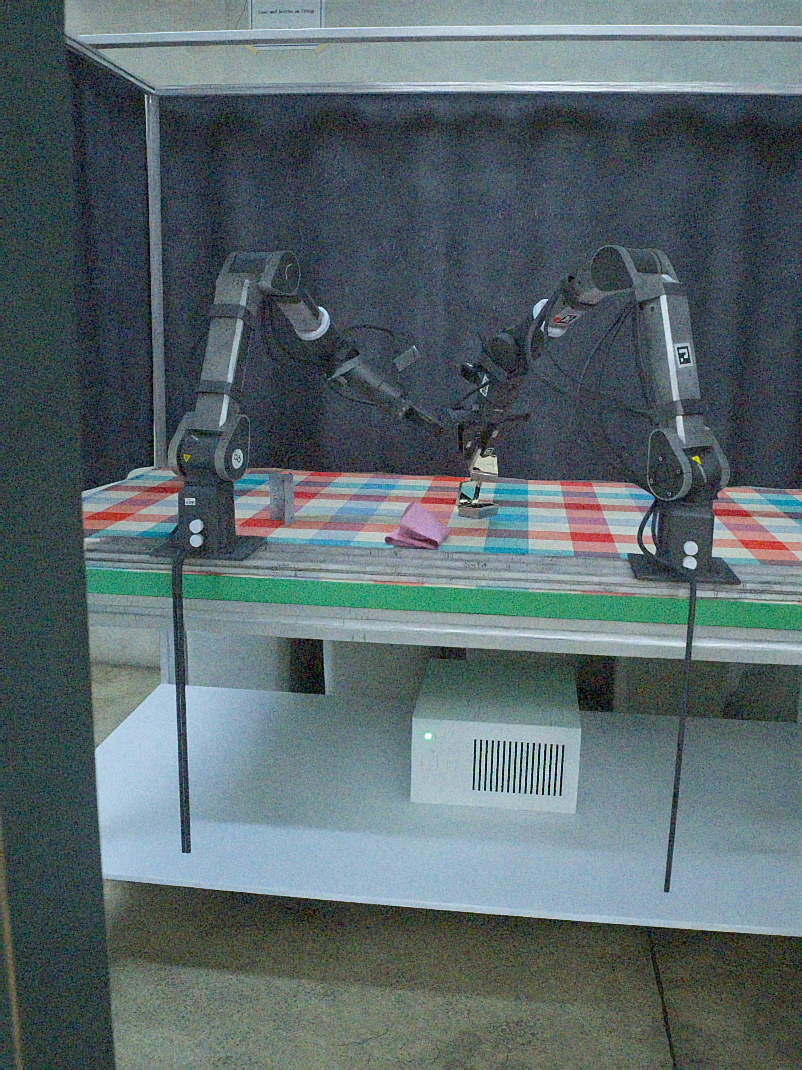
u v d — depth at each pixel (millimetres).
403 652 2538
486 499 1925
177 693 1315
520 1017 1559
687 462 1252
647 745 2016
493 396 1573
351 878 1518
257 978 1642
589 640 1300
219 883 1497
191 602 1355
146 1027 1517
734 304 2052
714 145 2003
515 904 1456
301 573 1329
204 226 2162
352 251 2125
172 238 2164
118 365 2028
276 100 2091
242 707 2175
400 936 1765
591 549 1523
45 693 531
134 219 2099
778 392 2084
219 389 1349
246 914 1821
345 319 2154
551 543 1559
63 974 563
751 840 1645
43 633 526
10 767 495
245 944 1732
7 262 471
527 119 2033
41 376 511
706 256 2050
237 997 1593
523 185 2061
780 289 2045
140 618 1369
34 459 508
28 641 510
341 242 2121
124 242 2073
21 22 469
